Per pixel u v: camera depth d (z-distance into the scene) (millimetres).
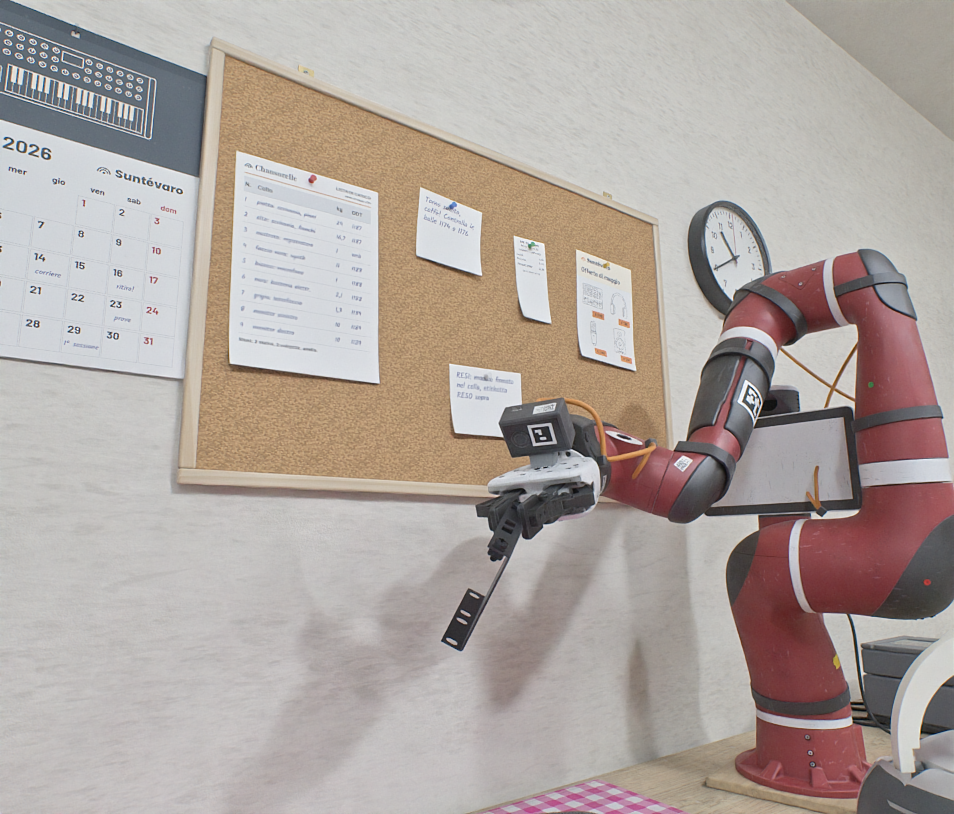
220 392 814
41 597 685
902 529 853
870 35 2104
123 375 764
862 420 904
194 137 854
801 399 1647
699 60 1624
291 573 842
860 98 2181
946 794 576
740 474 1117
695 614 1284
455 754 936
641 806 926
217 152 855
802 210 1813
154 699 730
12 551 677
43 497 700
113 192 785
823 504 1023
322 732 832
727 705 1297
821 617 1025
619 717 1127
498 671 1000
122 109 807
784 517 1050
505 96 1206
